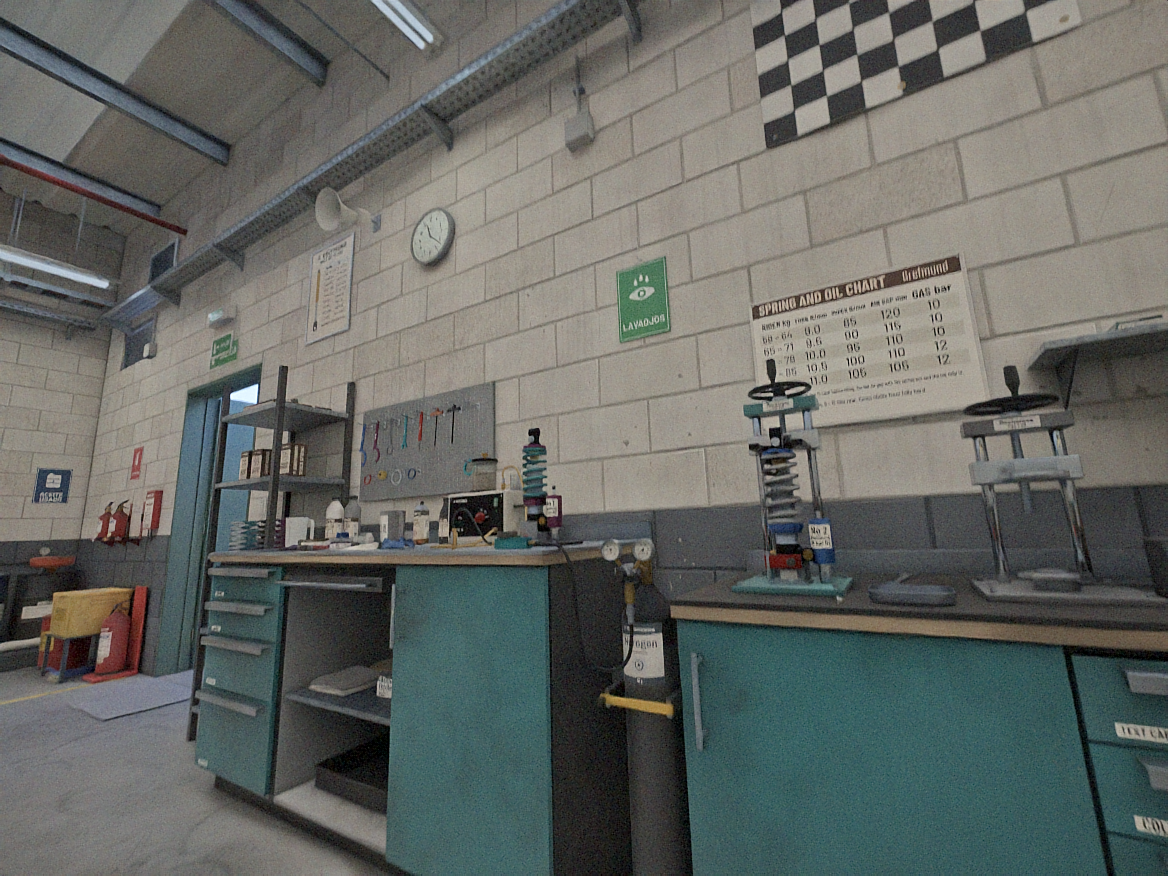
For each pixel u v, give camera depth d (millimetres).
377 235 2873
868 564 1366
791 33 1715
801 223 1615
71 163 4369
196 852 1546
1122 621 678
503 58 2257
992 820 729
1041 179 1308
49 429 4695
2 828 1715
